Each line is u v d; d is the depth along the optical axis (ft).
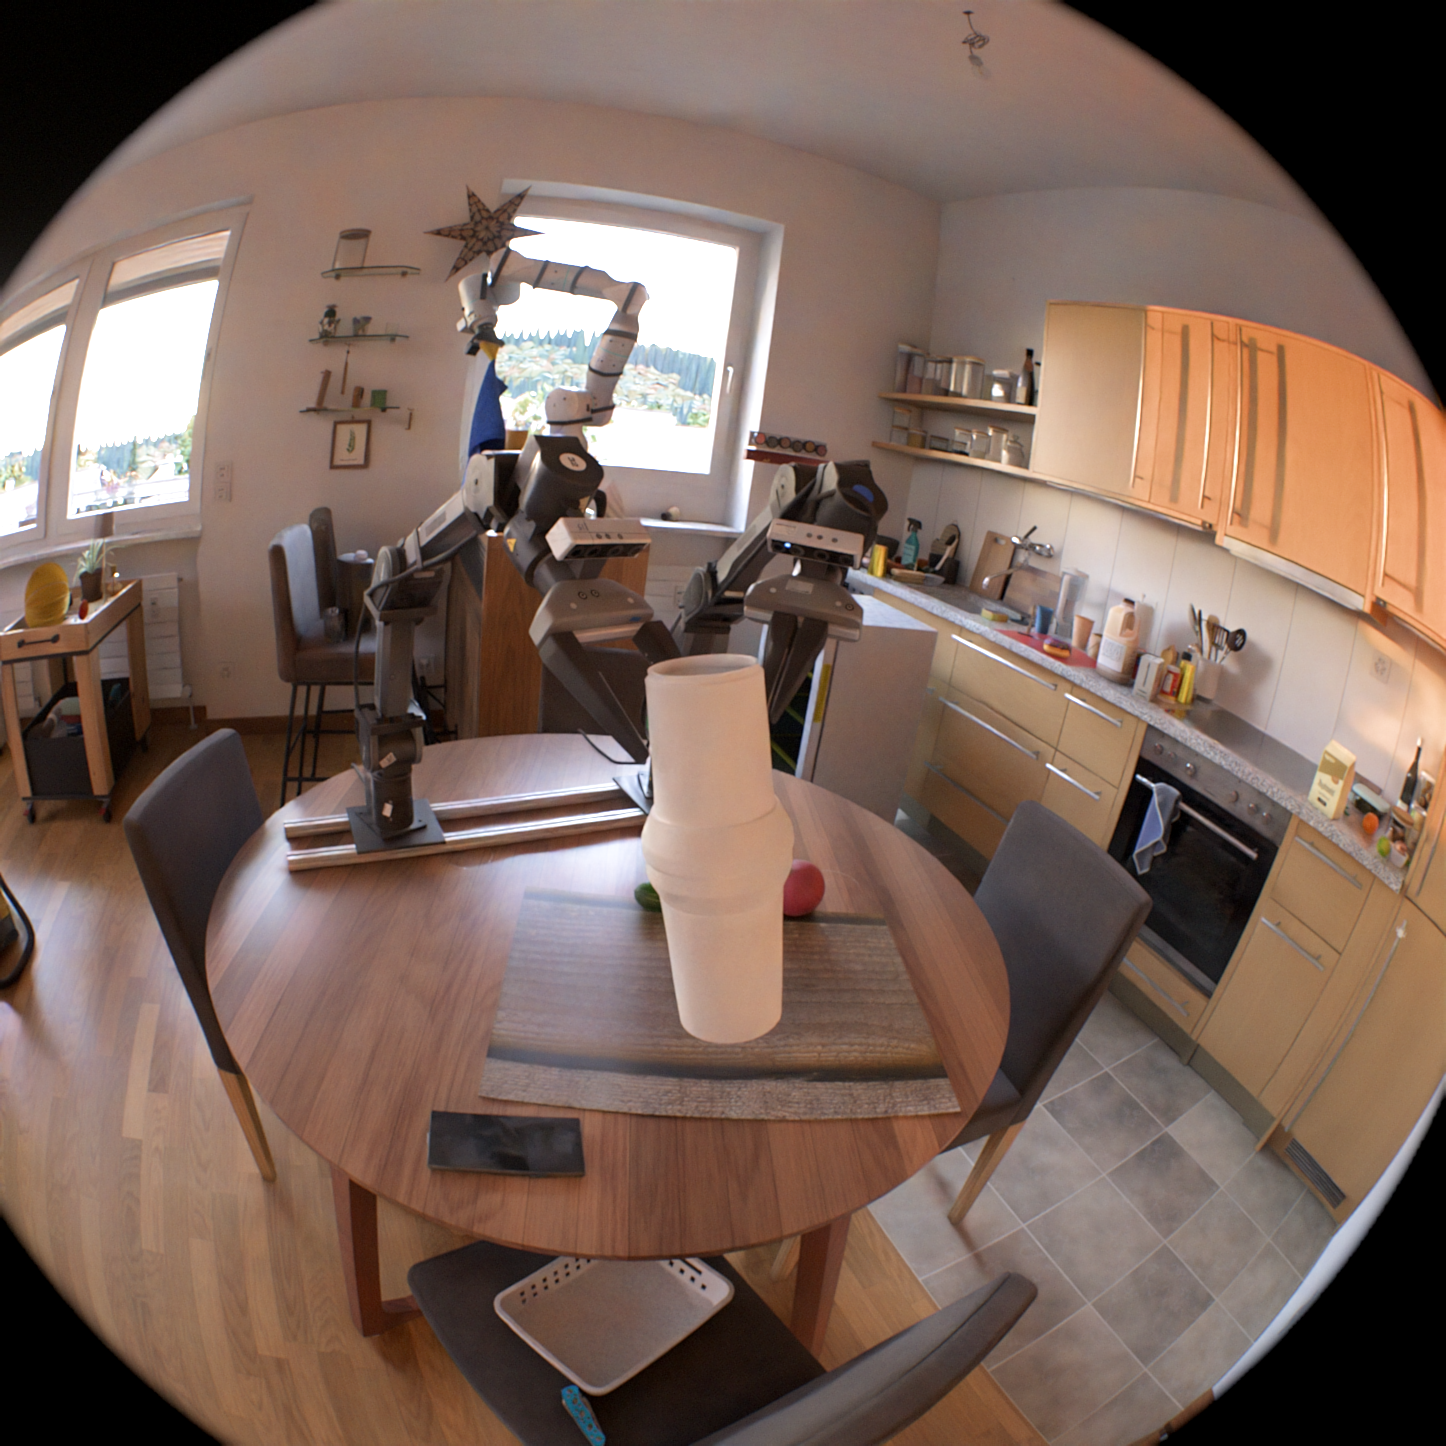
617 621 2.115
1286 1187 3.937
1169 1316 3.100
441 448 9.705
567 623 1.963
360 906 3.139
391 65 5.439
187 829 3.232
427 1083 2.309
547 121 7.884
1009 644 8.162
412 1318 3.215
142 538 8.266
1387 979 3.477
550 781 4.530
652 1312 2.412
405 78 6.037
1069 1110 5.470
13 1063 3.516
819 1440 1.016
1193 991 5.774
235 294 7.425
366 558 7.224
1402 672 4.555
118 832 7.150
